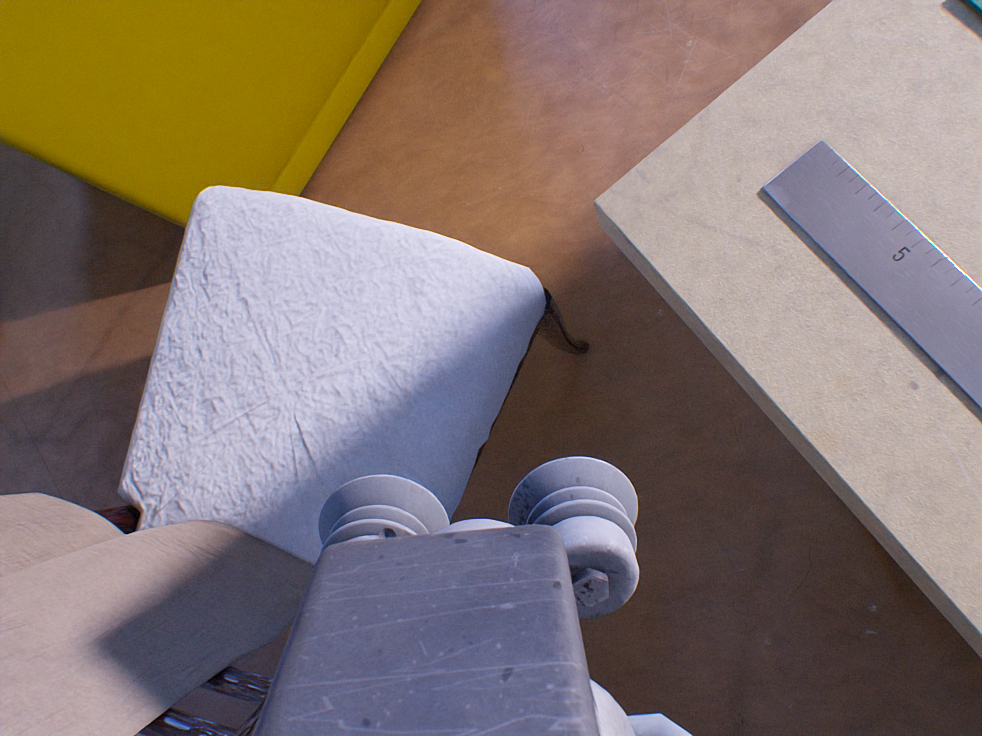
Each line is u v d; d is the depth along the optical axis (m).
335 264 0.666
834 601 0.939
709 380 1.023
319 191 1.251
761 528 0.976
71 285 1.379
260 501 0.650
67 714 0.421
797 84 0.254
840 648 0.930
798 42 0.256
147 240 1.343
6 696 0.416
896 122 0.243
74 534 0.625
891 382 0.232
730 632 0.969
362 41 1.174
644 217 0.263
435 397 0.622
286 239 0.685
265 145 1.110
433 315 0.629
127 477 0.705
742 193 0.254
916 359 0.231
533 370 1.098
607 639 1.012
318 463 0.637
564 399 1.078
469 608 0.065
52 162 0.838
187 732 0.444
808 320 0.242
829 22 0.254
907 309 0.233
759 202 0.252
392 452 0.623
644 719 0.099
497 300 0.621
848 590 0.936
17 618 0.476
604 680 1.005
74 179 1.415
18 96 0.759
